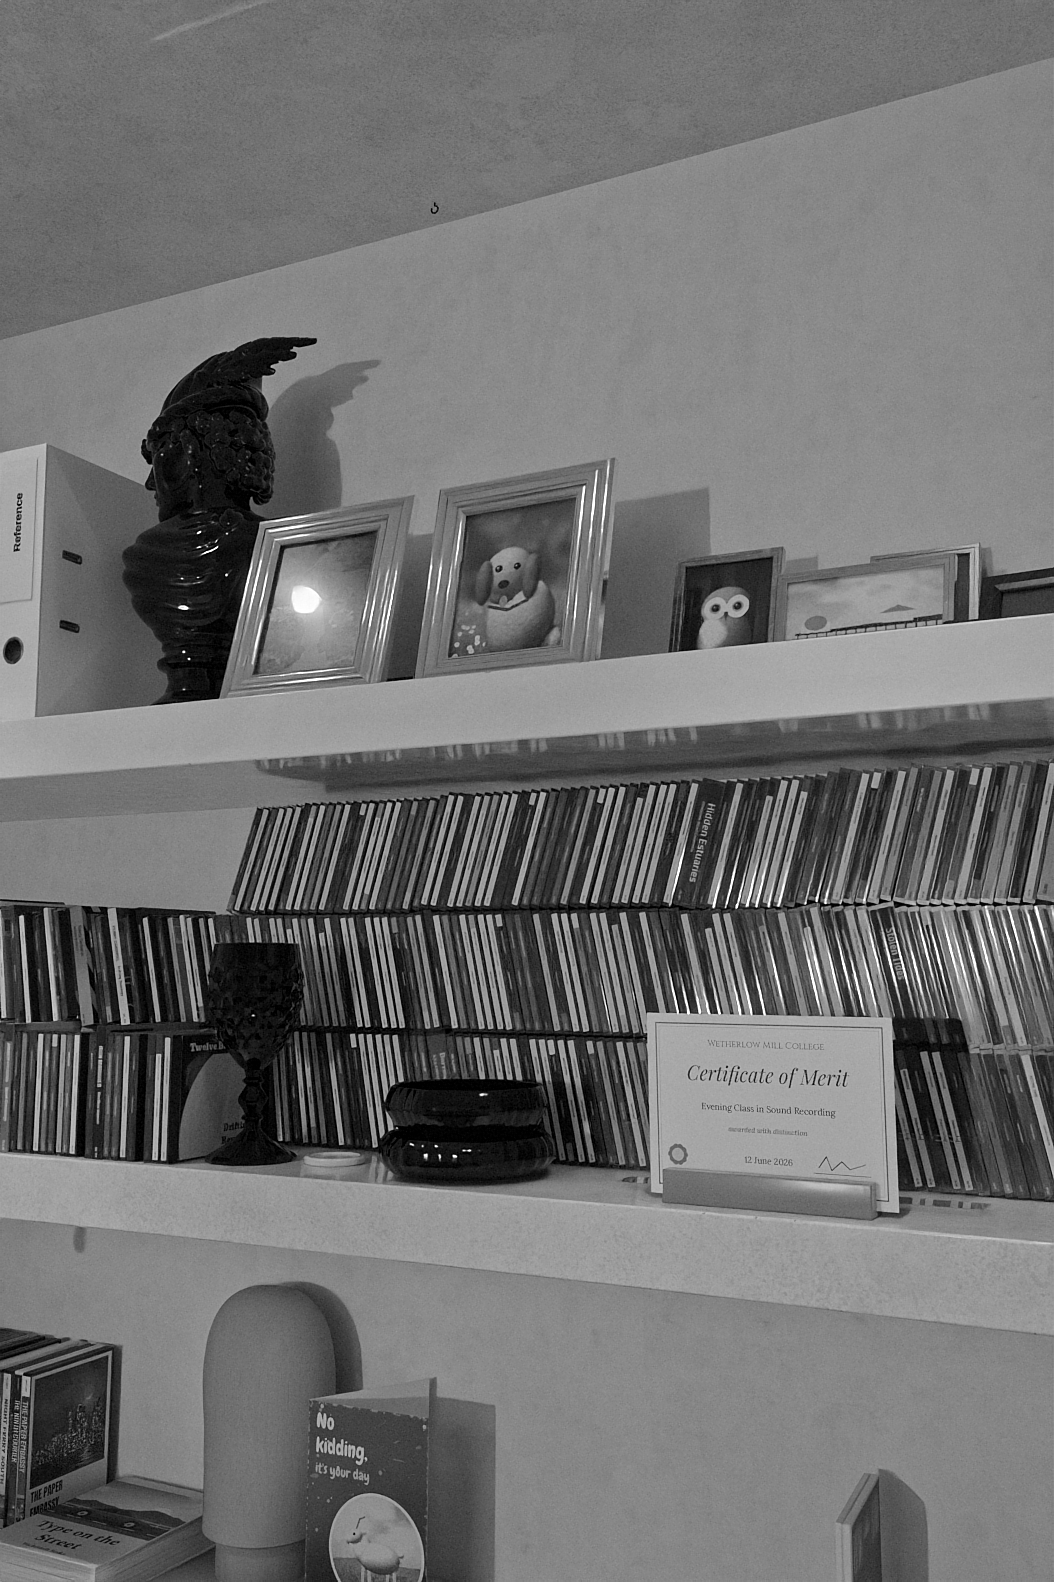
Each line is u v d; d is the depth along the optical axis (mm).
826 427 1511
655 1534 1470
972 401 1444
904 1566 1359
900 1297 1062
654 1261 1150
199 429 1618
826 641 1140
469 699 1284
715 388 1574
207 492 1628
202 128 1568
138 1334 1795
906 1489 1365
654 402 1606
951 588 1296
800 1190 1129
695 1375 1468
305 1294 1690
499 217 1726
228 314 1906
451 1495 1578
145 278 1908
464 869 1485
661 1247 1149
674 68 1461
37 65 1464
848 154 1533
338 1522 1478
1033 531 1404
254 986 1407
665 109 1530
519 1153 1275
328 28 1402
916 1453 1364
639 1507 1480
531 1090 1306
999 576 1352
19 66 1466
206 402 1624
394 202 1715
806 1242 1097
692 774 1479
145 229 1782
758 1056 1167
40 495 1606
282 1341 1573
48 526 1607
